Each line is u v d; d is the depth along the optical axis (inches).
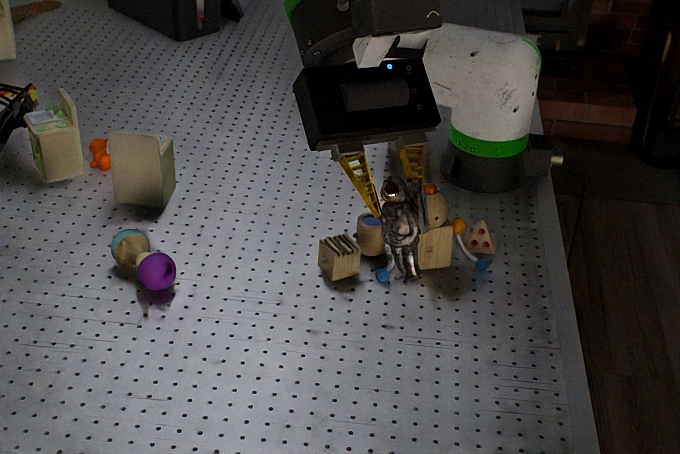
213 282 51.14
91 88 71.92
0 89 58.98
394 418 42.77
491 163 59.73
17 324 47.43
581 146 136.37
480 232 53.74
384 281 51.46
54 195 58.26
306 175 61.67
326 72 33.47
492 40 57.23
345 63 33.89
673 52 142.99
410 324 48.69
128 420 42.00
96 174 60.69
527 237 56.28
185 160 62.76
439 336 47.94
